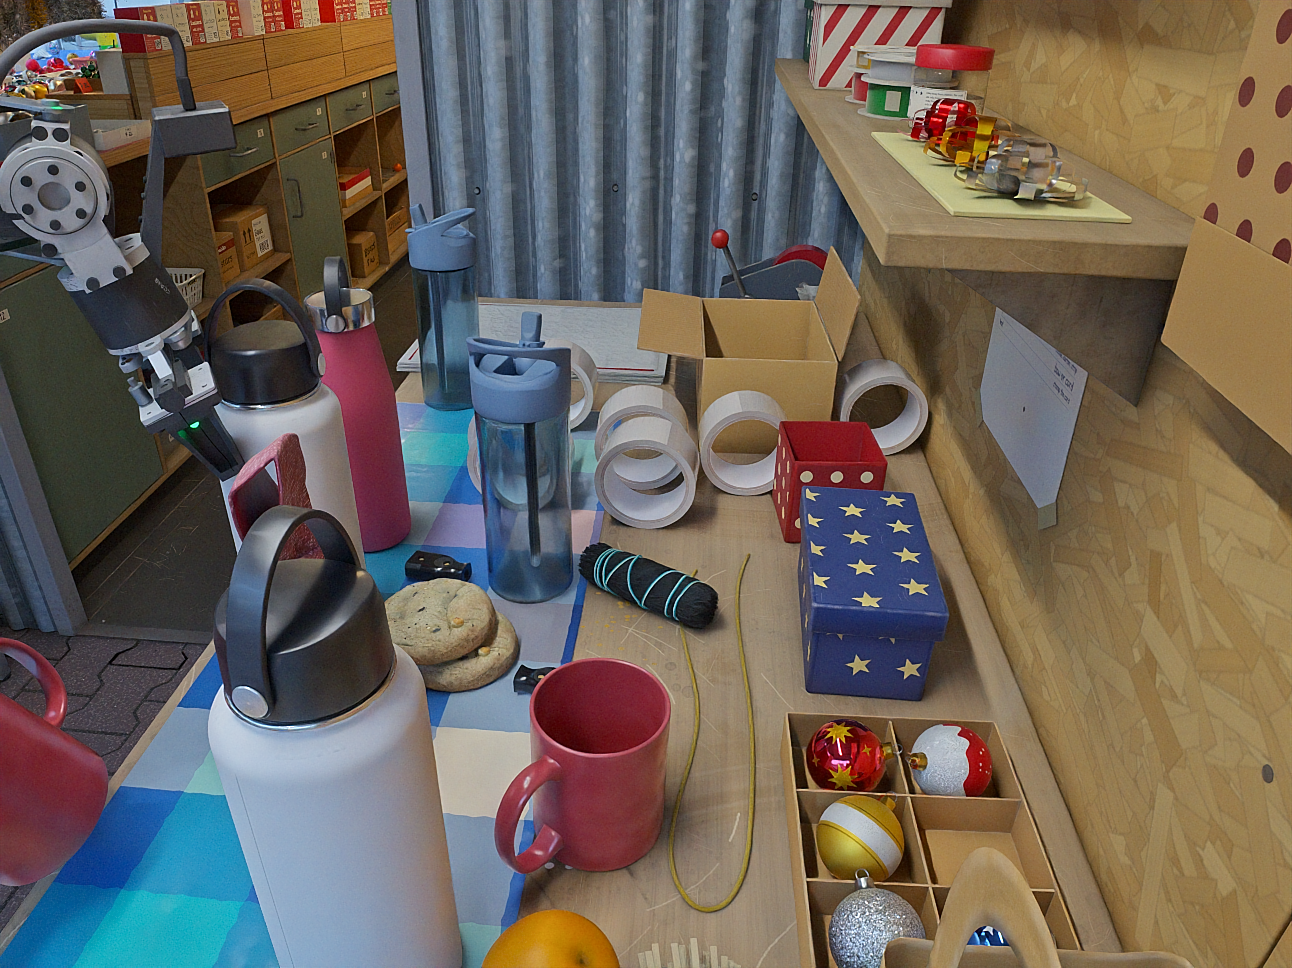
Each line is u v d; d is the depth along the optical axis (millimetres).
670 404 916
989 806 554
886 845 507
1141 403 525
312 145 3406
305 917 393
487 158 1492
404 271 4552
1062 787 605
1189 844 447
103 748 1789
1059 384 645
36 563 1984
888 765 605
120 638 2078
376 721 368
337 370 745
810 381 964
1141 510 519
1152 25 525
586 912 519
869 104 772
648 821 538
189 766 607
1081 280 493
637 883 536
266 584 330
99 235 516
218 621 350
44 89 2751
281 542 335
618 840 530
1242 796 407
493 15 1380
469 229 1554
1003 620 740
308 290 3436
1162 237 432
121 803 578
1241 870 403
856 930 459
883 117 755
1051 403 658
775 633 740
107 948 490
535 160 1486
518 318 1337
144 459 2447
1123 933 508
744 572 814
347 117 3718
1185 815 453
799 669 703
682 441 853
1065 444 630
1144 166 531
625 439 837
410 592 709
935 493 940
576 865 541
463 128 1474
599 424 915
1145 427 518
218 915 510
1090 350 512
